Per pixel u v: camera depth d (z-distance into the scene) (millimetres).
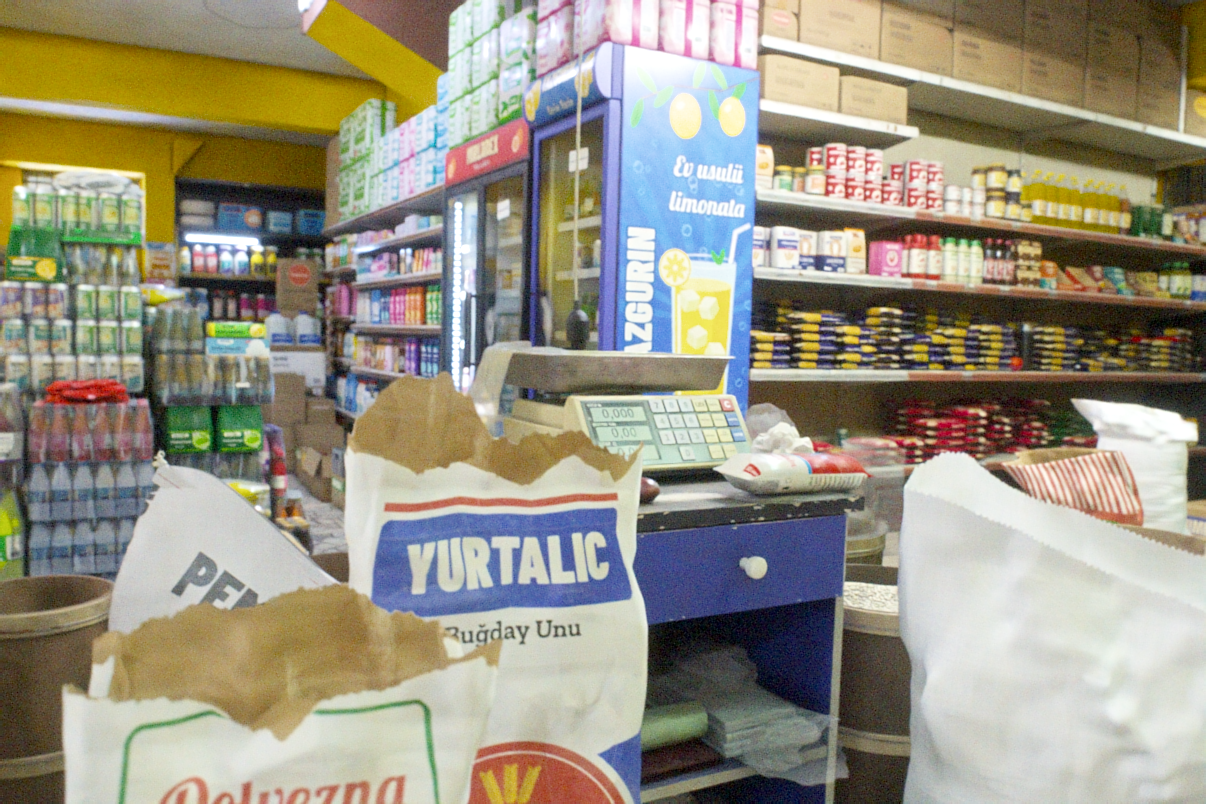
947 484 1460
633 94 3378
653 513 1373
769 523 1480
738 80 3592
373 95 7218
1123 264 5588
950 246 4285
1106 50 4717
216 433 3275
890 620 1632
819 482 1519
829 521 1540
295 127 7054
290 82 6919
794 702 1680
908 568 1430
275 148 8315
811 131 4110
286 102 6916
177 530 1465
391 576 1016
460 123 4660
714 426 1714
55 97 6229
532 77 3962
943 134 4784
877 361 4168
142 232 3487
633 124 3387
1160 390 5669
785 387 4405
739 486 1496
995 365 4497
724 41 3543
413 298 5471
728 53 3554
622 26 3329
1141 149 5378
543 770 1082
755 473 1452
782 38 3737
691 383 1784
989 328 4436
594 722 1093
